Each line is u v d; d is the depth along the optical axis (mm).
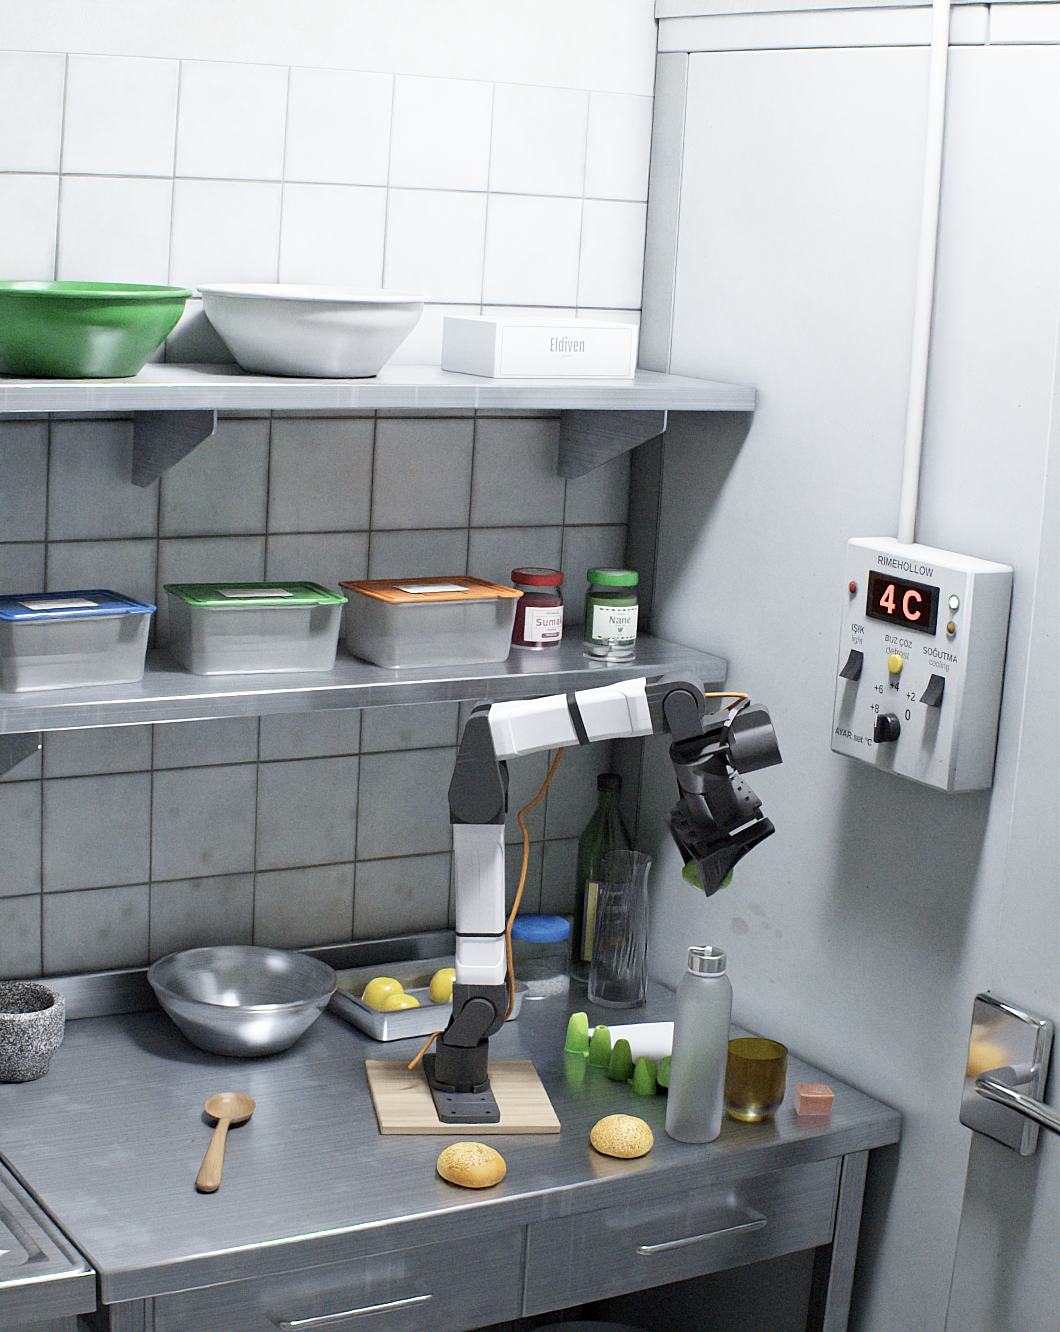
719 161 2953
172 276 2770
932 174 2563
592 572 3011
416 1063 2781
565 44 2993
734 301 2945
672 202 3051
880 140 2675
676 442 3075
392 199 2905
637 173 3091
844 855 2815
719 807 2616
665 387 2832
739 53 2901
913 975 2711
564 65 2999
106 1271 2193
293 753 2991
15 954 2836
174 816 2918
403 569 3023
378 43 2850
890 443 2699
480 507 3066
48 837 2830
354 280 2901
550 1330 2976
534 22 2961
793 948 2912
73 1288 2176
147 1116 2589
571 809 3242
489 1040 2909
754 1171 2616
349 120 2851
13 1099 2604
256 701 2643
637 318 3137
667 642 3091
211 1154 2451
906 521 2642
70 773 2829
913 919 2707
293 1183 2436
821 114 2767
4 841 2799
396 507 2999
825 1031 2862
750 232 2906
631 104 3064
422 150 2914
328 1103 2668
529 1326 3395
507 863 3203
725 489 2986
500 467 3070
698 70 2979
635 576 3013
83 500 2768
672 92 3034
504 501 3084
